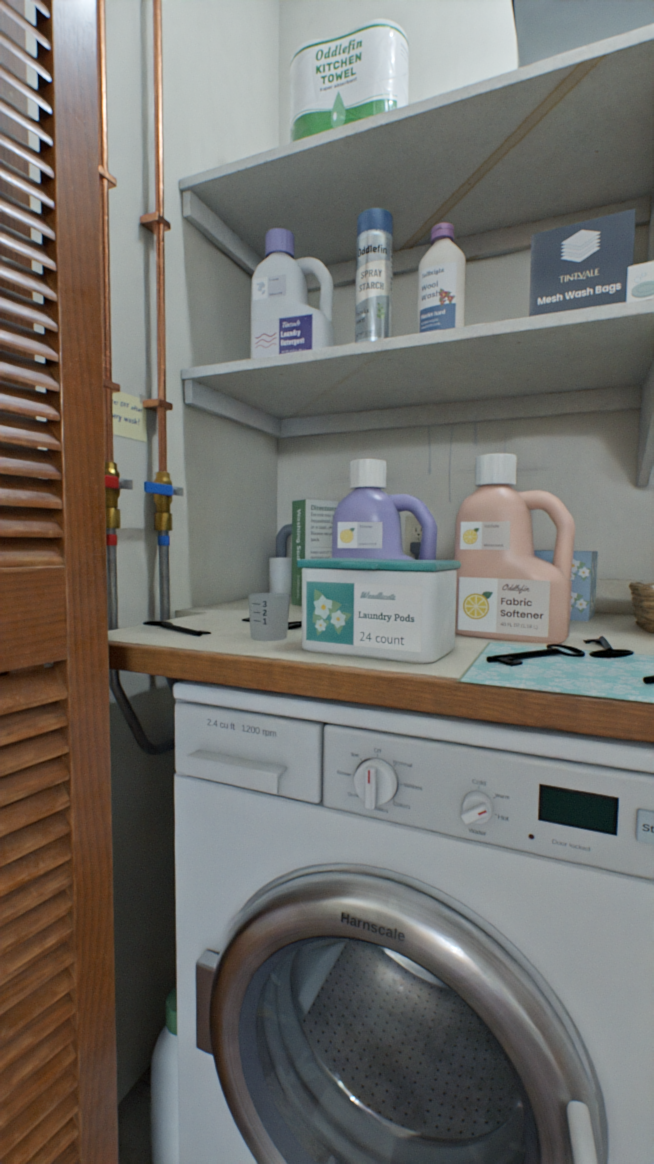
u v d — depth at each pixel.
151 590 1.032
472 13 1.191
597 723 0.492
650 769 0.498
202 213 1.096
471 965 0.535
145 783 1.037
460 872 0.578
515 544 0.770
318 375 1.052
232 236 1.193
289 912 0.615
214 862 0.711
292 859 0.662
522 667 0.603
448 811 0.575
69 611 0.580
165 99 1.015
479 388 1.129
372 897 0.583
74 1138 0.619
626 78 0.797
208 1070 0.737
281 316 1.047
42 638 0.556
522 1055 0.516
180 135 1.057
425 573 0.608
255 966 0.643
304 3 1.345
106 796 0.632
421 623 0.613
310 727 0.637
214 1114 0.738
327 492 1.403
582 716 0.497
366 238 0.950
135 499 0.985
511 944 0.569
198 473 1.148
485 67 1.187
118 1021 0.996
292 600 1.212
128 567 0.975
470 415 1.227
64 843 0.599
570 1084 0.508
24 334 0.540
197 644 0.728
